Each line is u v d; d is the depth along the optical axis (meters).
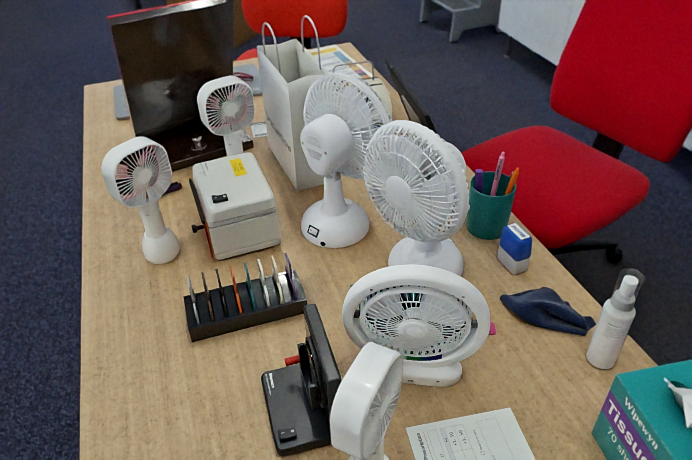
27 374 1.770
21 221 2.372
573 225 1.541
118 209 1.181
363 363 0.579
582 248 1.985
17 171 2.668
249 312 0.908
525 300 0.919
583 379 0.827
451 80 3.265
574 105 1.868
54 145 2.842
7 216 2.401
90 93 1.605
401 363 0.618
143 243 1.033
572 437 0.758
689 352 1.755
